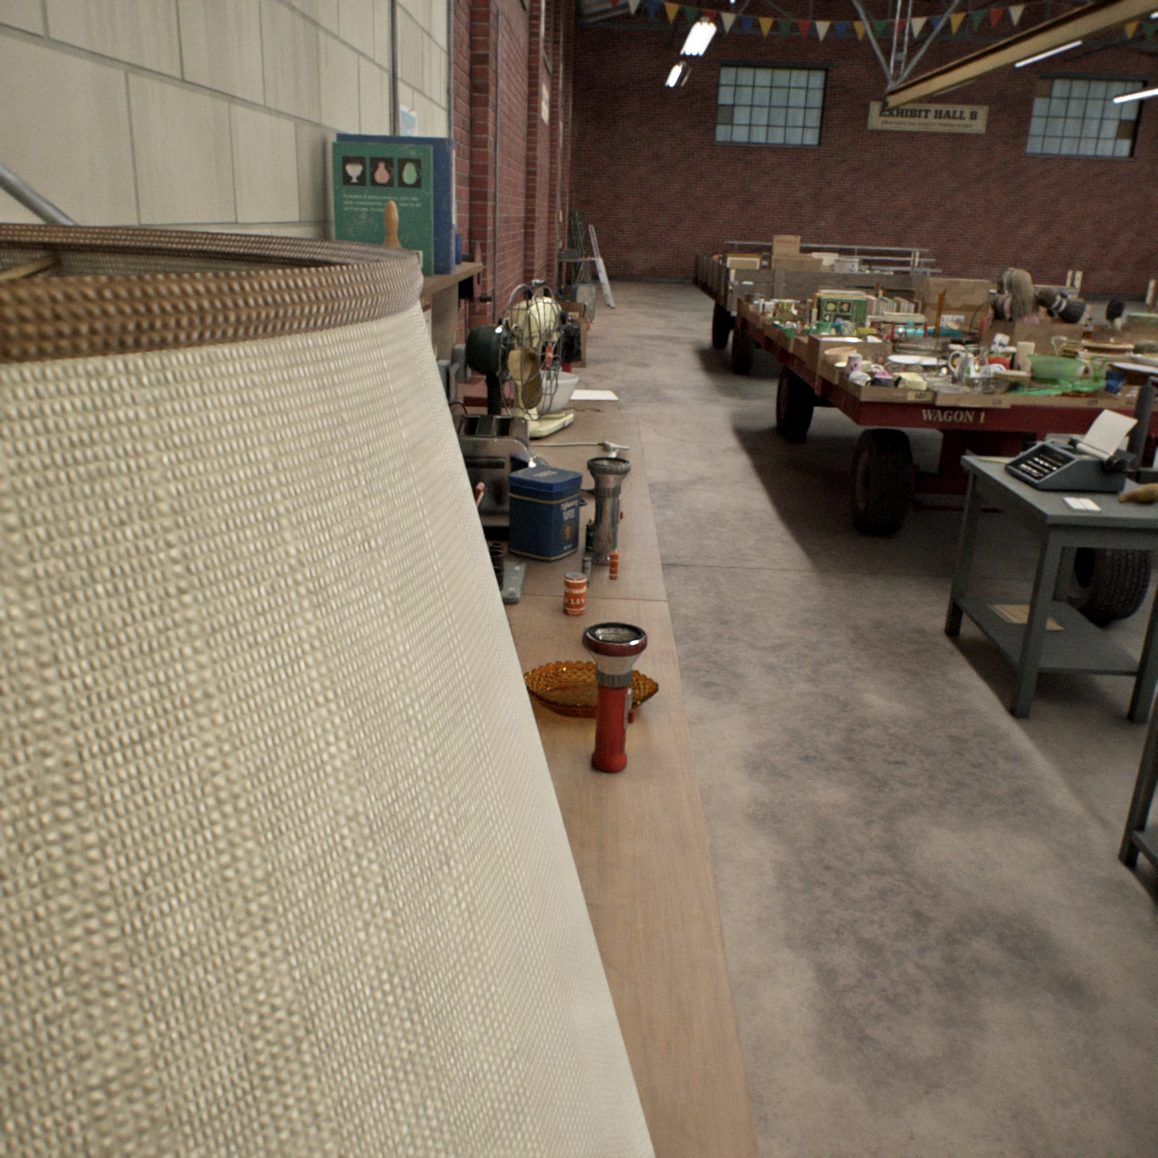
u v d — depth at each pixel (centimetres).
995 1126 183.3
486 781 14.9
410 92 339.6
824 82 2356.9
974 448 612.6
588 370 1051.8
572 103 2159.9
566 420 292.6
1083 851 265.9
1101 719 338.6
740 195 2424.2
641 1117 21.6
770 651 382.0
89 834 9.5
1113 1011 211.5
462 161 543.5
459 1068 13.3
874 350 496.8
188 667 10.2
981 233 2436.6
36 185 118.3
